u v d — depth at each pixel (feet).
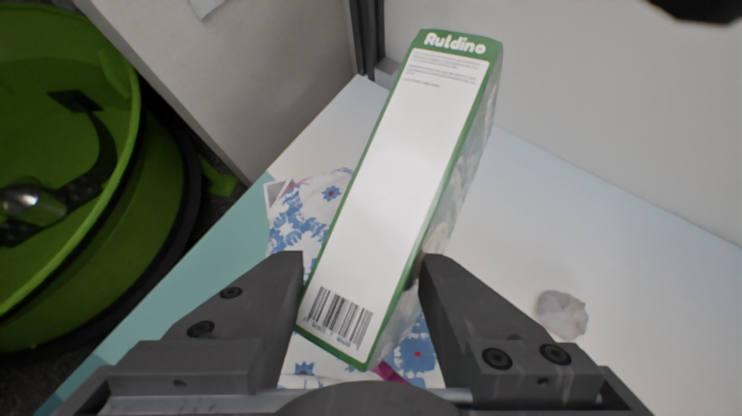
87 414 0.260
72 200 3.958
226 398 0.269
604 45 1.179
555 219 1.594
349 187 0.518
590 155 1.592
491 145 1.773
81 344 3.437
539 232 1.573
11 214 3.535
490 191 1.669
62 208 3.861
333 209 1.196
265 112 2.321
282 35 2.069
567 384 0.285
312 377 0.887
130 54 1.569
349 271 0.488
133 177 2.986
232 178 5.231
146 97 6.037
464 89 0.496
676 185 1.443
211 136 2.047
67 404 0.255
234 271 1.579
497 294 0.433
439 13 1.483
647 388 1.307
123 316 3.524
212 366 0.270
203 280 1.571
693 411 1.272
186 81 1.715
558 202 1.626
